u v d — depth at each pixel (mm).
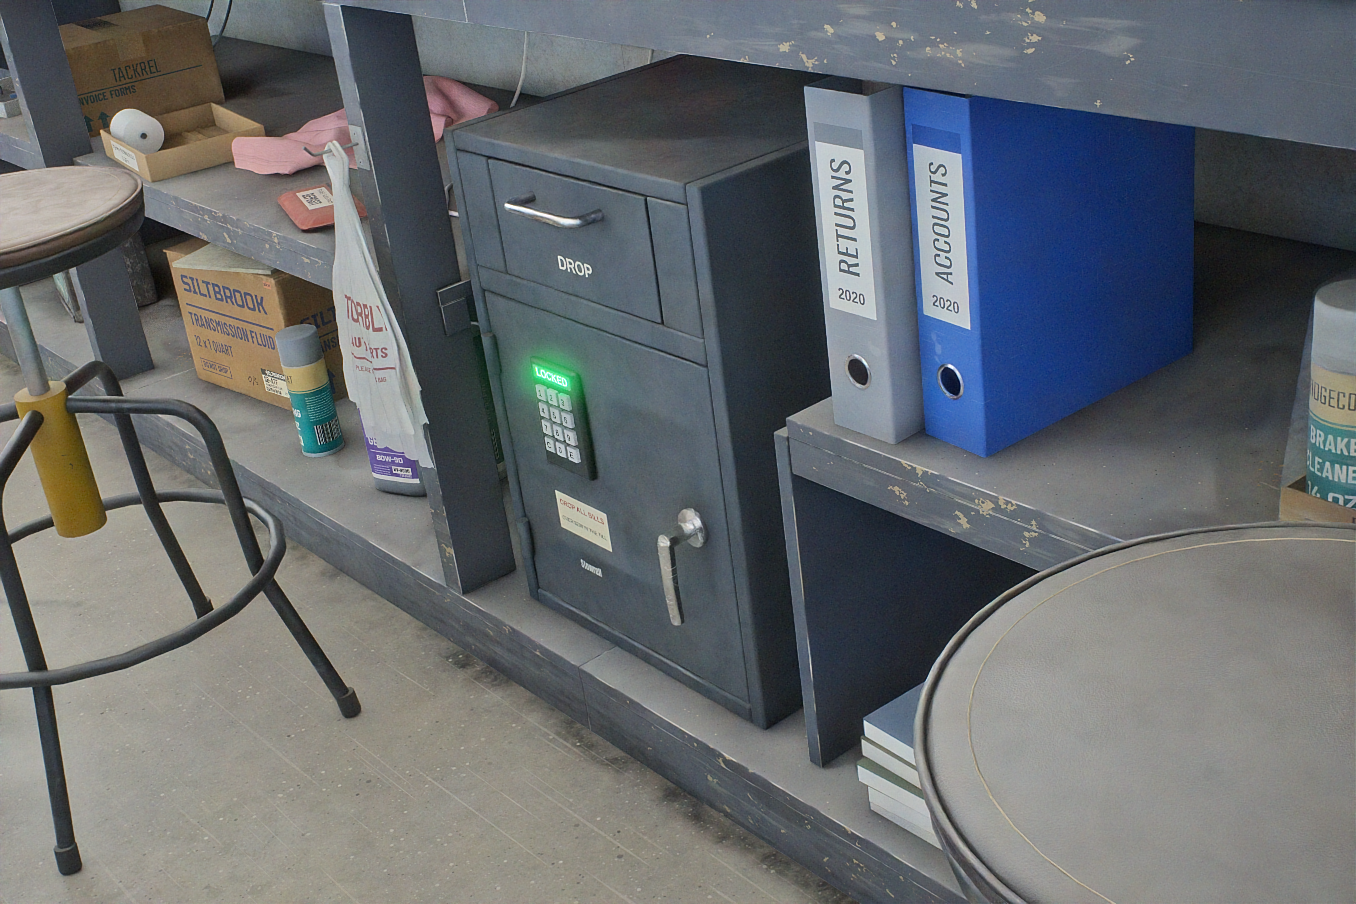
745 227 1619
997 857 647
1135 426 1480
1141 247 1511
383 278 2020
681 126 1771
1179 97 1058
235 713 2176
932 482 1456
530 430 1997
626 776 1952
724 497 1733
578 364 1856
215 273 2806
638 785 1933
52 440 1955
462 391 2100
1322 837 630
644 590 1928
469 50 2991
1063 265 1452
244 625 2380
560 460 1947
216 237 2514
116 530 2708
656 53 2581
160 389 2983
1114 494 1375
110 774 2086
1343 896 603
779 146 1657
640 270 1691
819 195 1460
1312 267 1758
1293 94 996
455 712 2115
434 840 1889
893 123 1398
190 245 2905
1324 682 714
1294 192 1815
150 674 2291
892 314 1459
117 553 2634
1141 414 1500
